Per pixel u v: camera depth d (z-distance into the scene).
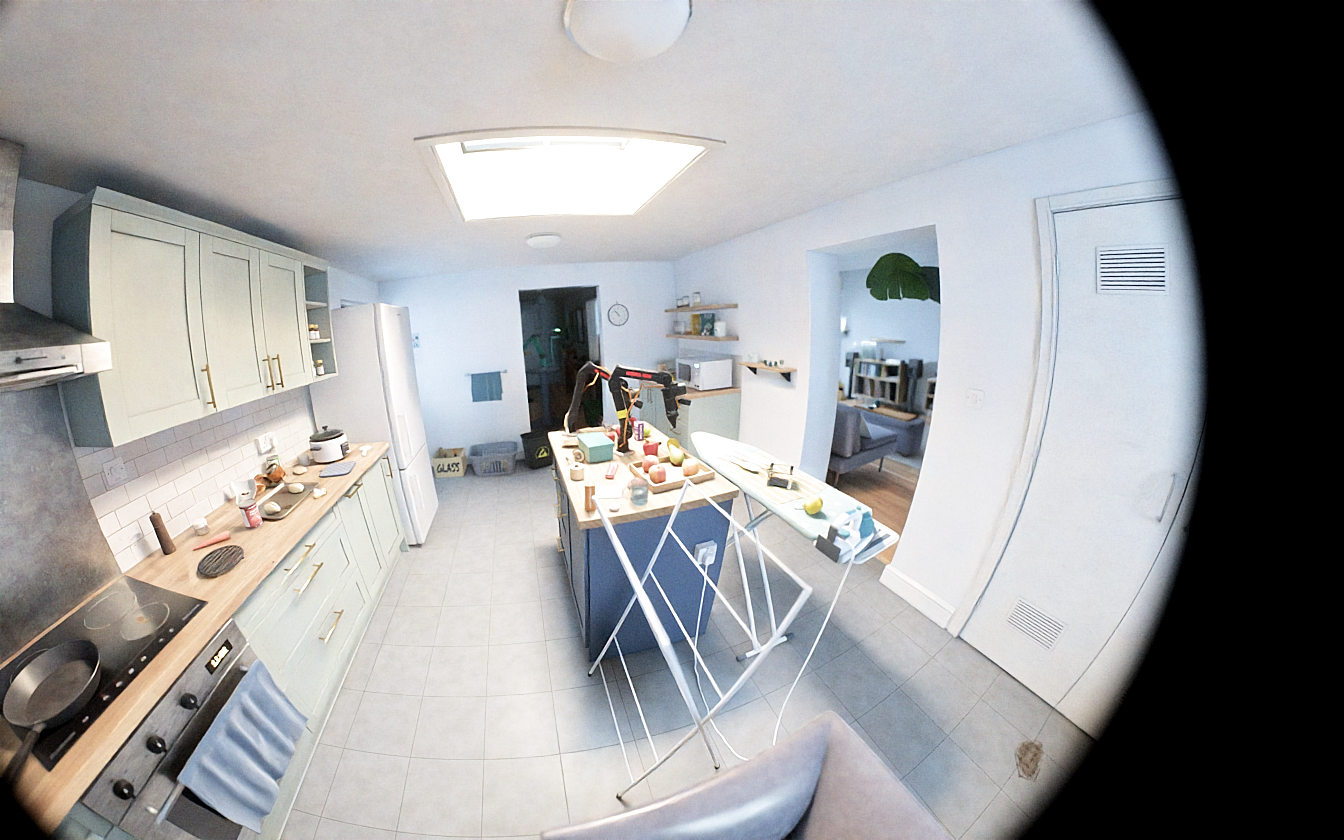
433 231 1.995
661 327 3.780
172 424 0.725
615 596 1.160
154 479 0.785
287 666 0.739
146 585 0.534
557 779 0.686
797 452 1.990
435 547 2.235
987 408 0.682
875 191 1.107
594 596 1.152
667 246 2.887
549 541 2.257
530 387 8.564
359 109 0.704
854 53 0.400
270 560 0.815
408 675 1.154
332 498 1.290
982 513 0.653
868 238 1.256
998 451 0.618
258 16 0.304
